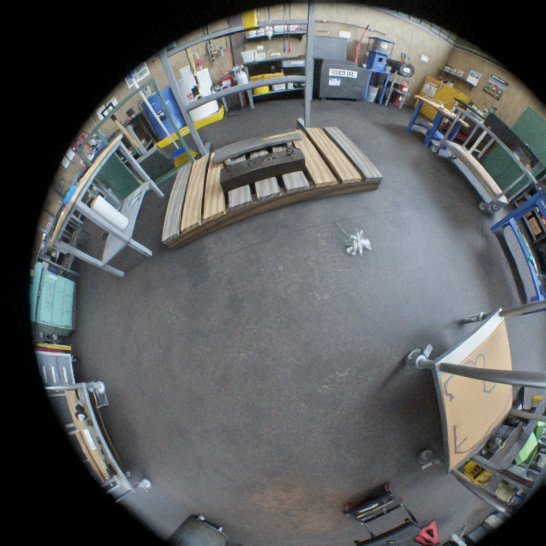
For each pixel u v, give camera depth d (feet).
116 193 2.221
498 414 1.552
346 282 2.986
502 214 4.334
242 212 2.990
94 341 2.018
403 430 2.390
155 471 1.359
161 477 1.338
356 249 3.107
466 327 2.947
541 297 2.675
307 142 3.364
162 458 1.631
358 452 2.257
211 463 1.906
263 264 2.967
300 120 4.239
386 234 3.292
